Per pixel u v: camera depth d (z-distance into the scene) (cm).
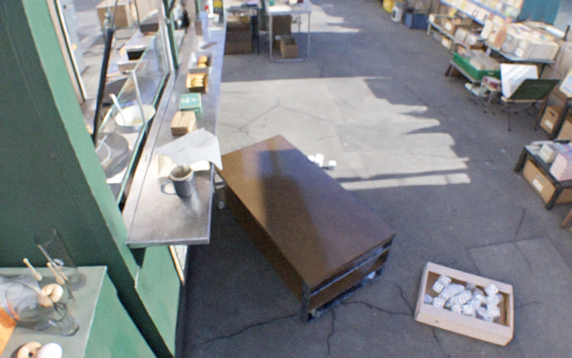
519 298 206.1
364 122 372.1
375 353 185.0
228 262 234.7
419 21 635.7
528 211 267.2
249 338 193.2
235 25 532.3
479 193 285.3
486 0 473.1
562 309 196.4
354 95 420.2
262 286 220.4
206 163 154.4
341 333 195.1
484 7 475.2
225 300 212.4
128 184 166.5
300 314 205.1
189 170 140.9
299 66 488.3
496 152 331.5
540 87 336.0
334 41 573.2
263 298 213.7
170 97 208.4
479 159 322.4
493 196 282.1
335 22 662.6
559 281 213.2
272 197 218.9
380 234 195.1
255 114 385.0
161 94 242.3
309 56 518.4
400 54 532.5
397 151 331.7
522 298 205.9
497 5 451.1
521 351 178.3
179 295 196.9
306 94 421.5
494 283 205.2
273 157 250.4
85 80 470.9
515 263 227.9
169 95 209.6
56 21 349.5
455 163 317.4
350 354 185.1
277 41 534.4
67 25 435.0
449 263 231.0
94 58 538.9
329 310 206.9
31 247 111.1
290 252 186.2
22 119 80.9
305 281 175.6
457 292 201.6
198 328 197.5
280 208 211.5
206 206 136.9
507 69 357.4
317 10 734.4
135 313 142.4
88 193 97.7
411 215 267.0
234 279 224.3
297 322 201.1
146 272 142.0
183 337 192.7
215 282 222.4
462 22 517.3
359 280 205.5
